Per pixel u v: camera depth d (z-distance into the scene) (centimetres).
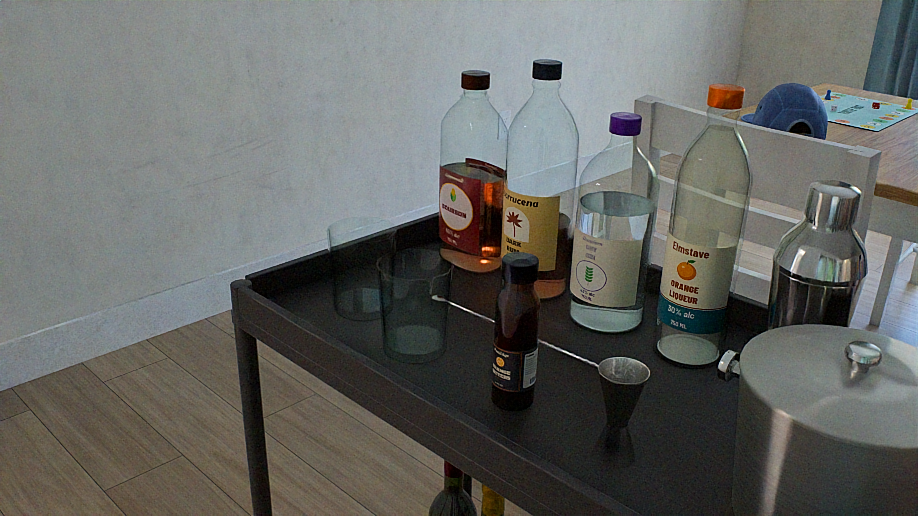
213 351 246.9
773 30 454.7
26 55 204.7
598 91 383.7
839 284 74.4
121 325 244.7
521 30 333.7
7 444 202.8
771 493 61.1
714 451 75.5
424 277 107.9
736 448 65.9
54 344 231.3
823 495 57.8
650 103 138.3
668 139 138.3
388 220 310.6
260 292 100.0
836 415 56.8
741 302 96.3
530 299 76.9
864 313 279.3
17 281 220.0
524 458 68.5
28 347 226.1
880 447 54.3
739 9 456.1
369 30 279.5
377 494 190.7
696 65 440.4
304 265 103.7
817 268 74.6
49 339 229.8
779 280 77.8
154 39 227.4
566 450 75.3
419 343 92.3
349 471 198.0
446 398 82.5
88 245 231.5
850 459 55.5
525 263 75.4
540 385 85.1
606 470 72.8
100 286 237.8
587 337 94.5
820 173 119.9
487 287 105.6
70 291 231.6
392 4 283.1
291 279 102.8
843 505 57.4
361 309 99.4
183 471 196.0
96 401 221.3
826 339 66.1
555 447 75.7
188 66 237.0
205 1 234.7
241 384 101.8
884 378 60.5
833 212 73.9
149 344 249.6
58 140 216.9
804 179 121.8
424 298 102.4
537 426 78.6
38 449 201.5
